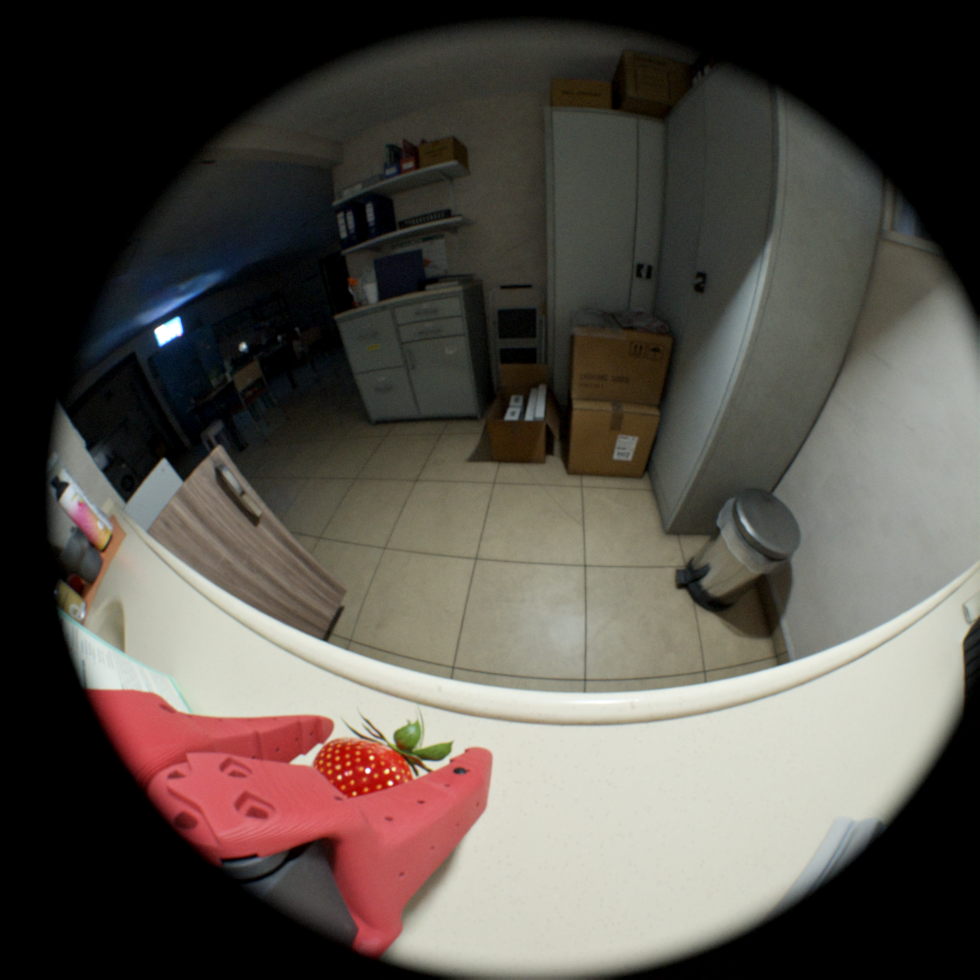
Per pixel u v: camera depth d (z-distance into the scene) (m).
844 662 0.072
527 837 0.053
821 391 0.550
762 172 0.197
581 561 1.117
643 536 1.186
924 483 0.214
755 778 0.053
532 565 1.113
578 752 0.078
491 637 0.912
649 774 0.068
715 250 0.544
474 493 1.400
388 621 0.939
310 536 1.221
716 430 0.759
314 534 1.230
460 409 1.809
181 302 1.254
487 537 1.214
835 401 0.530
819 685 0.072
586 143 0.582
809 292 0.359
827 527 0.596
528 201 1.093
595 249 1.041
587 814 0.059
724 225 0.448
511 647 0.886
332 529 1.254
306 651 0.098
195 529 0.319
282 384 3.448
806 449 0.704
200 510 0.332
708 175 0.385
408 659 0.842
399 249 1.320
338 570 1.087
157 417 2.146
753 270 0.416
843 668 0.072
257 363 1.708
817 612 0.580
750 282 0.446
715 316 0.661
